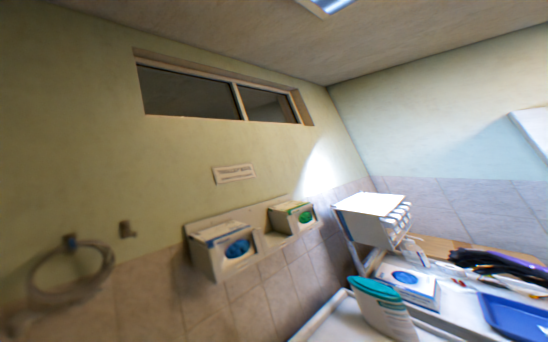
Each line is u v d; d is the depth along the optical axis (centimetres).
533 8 75.8
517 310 58.7
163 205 52.2
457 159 105.6
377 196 91.2
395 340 52.6
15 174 39.0
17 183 38.6
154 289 43.9
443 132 109.2
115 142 51.8
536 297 62.4
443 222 109.9
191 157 62.8
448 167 108.1
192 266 50.2
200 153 65.3
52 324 34.1
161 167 56.0
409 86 119.2
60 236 39.0
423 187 115.6
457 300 64.0
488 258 66.3
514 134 92.3
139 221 47.7
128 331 39.0
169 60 78.6
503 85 94.2
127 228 44.0
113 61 60.9
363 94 137.0
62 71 51.5
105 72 58.0
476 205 101.1
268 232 66.4
